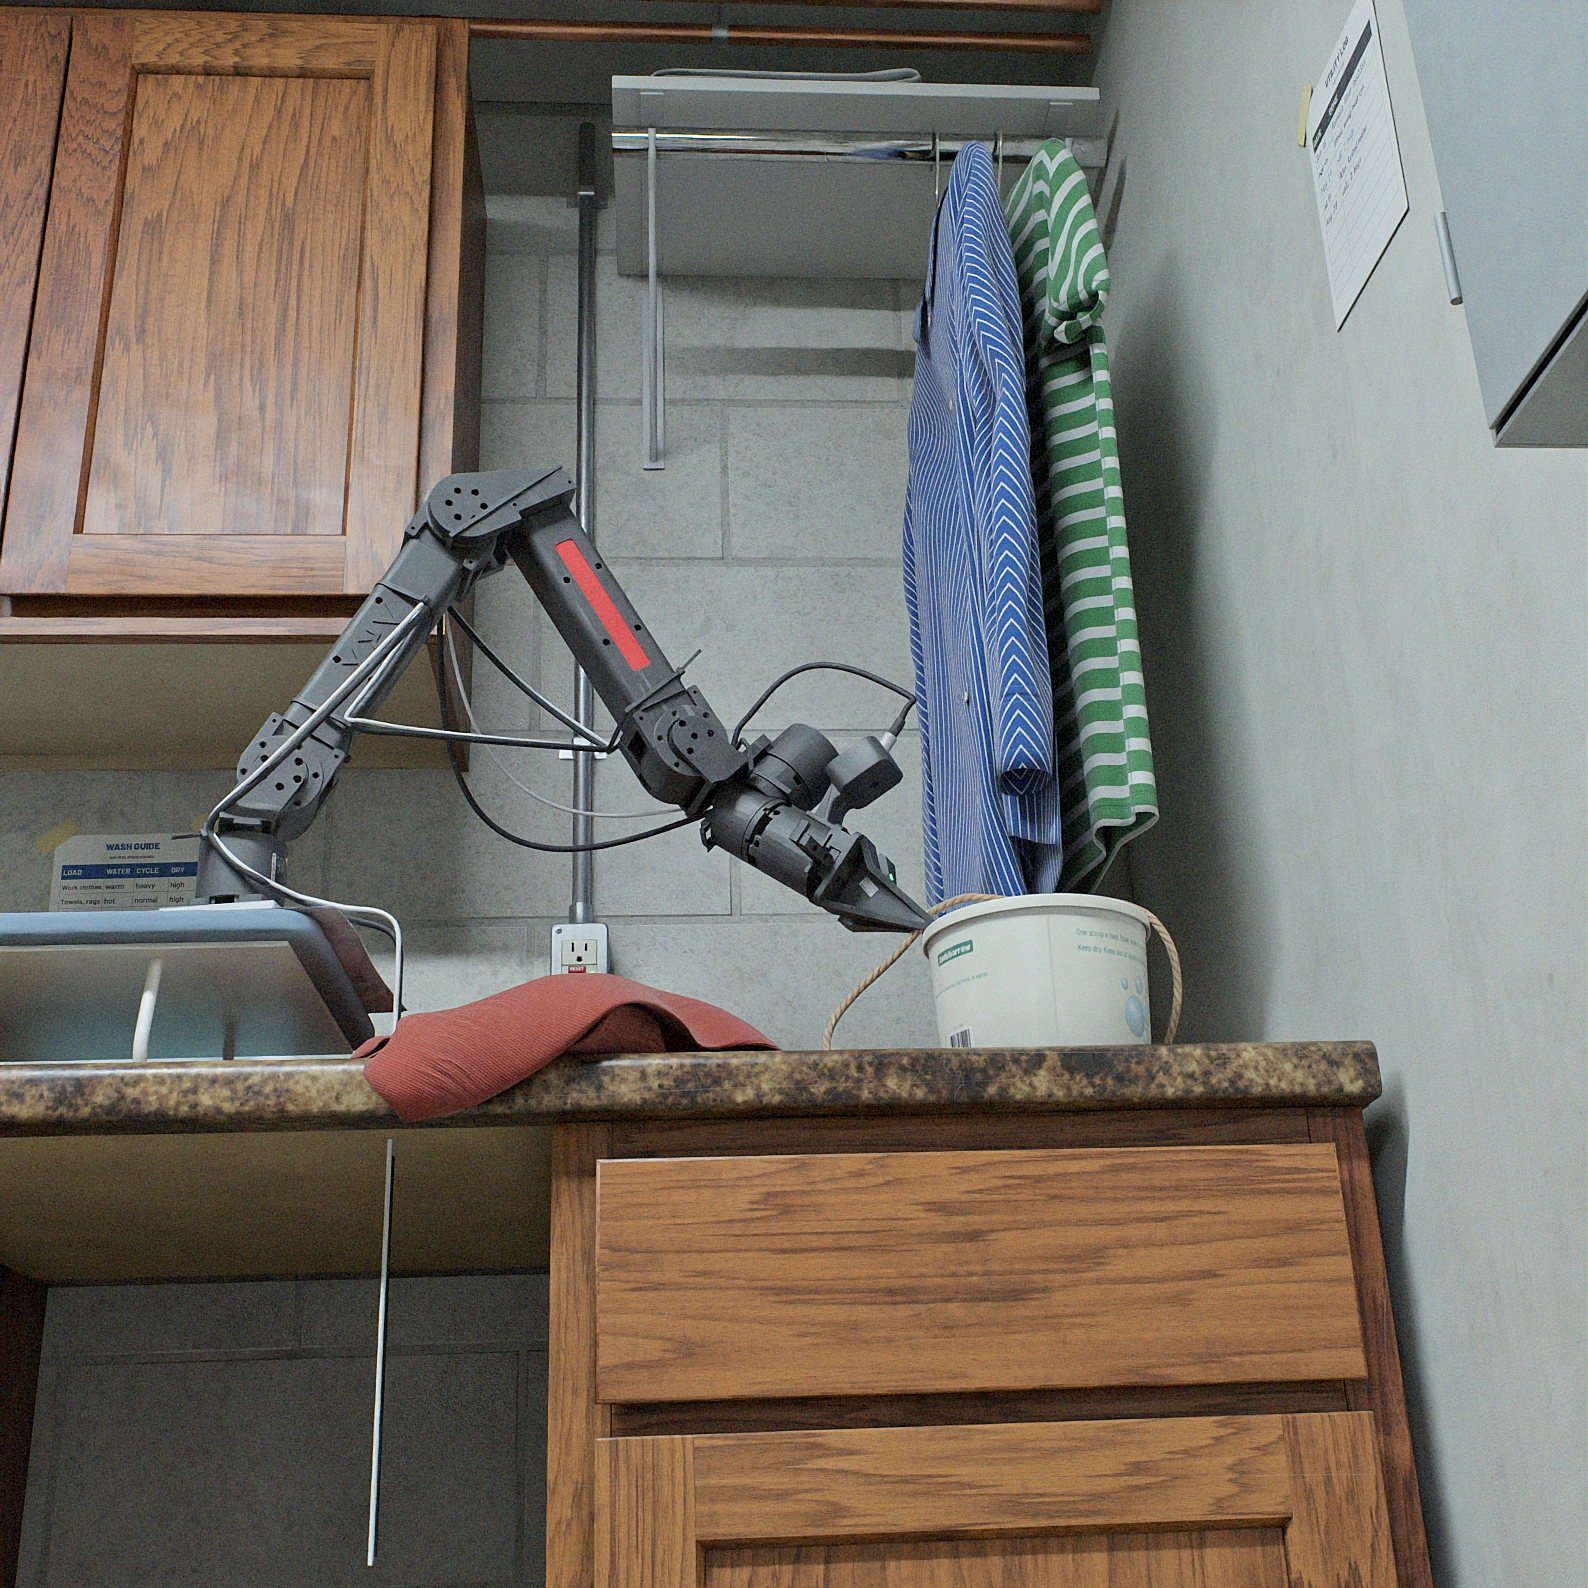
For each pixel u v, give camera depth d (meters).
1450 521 1.194
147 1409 1.722
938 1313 1.187
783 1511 1.137
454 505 1.500
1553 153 0.832
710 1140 1.238
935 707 1.827
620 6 2.184
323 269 1.823
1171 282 1.824
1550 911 1.064
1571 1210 1.042
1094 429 1.635
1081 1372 1.180
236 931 1.274
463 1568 1.692
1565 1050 1.048
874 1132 1.248
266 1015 1.427
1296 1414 1.181
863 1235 1.202
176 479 1.725
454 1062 1.185
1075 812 1.606
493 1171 1.367
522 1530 1.709
